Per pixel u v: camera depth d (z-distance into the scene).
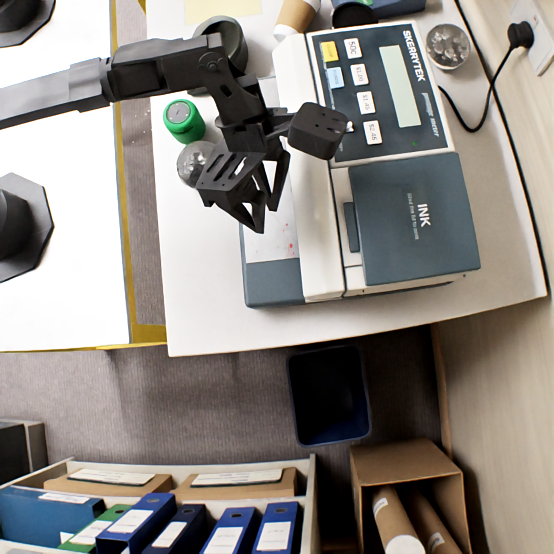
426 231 0.496
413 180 0.518
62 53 0.945
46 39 0.971
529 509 0.688
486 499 0.891
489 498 0.872
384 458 1.129
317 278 0.529
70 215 0.821
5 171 0.890
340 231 0.530
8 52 0.992
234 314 0.692
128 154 1.857
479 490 0.936
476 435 0.963
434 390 1.320
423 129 0.539
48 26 0.983
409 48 0.575
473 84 0.701
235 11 0.857
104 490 1.189
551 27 0.488
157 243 1.715
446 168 0.511
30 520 1.024
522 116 0.629
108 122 0.860
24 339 0.772
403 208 0.511
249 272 0.650
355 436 1.084
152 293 1.662
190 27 0.872
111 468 1.429
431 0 0.766
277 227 0.659
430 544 0.837
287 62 0.622
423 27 0.754
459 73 0.713
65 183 0.844
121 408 1.558
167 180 0.786
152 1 0.917
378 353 1.409
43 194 0.839
